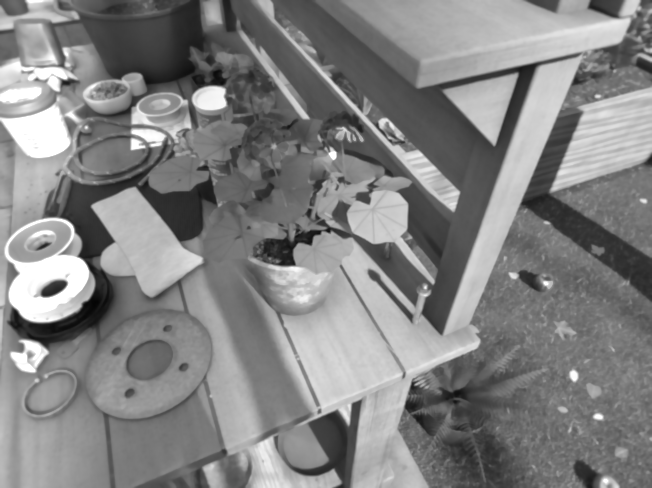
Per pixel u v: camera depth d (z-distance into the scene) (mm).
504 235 488
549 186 2107
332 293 665
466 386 1265
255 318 635
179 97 1004
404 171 624
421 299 582
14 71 1630
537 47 285
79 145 929
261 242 581
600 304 1702
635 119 2011
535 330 1623
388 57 288
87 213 779
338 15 336
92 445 515
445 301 574
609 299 1718
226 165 661
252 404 549
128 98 1000
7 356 594
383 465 993
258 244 579
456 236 505
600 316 1664
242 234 463
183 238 737
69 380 570
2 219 2029
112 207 782
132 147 922
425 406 1250
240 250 443
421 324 628
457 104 346
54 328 613
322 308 646
